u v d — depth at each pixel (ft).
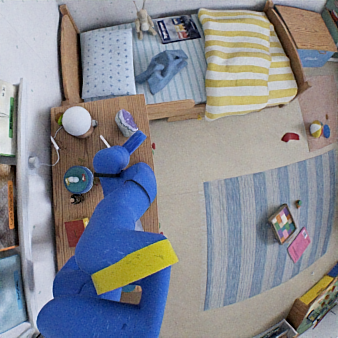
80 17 4.907
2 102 1.860
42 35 3.419
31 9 3.078
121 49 4.482
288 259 3.223
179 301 3.964
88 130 2.912
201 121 4.964
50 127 3.315
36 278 2.175
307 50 3.296
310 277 2.430
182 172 4.817
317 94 3.931
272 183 4.020
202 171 4.680
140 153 2.742
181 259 4.284
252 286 3.418
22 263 1.627
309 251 2.922
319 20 3.000
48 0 3.880
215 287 3.786
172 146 5.034
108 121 2.967
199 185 4.618
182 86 4.204
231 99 3.680
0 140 1.765
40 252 2.403
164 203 4.759
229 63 3.785
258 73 3.572
